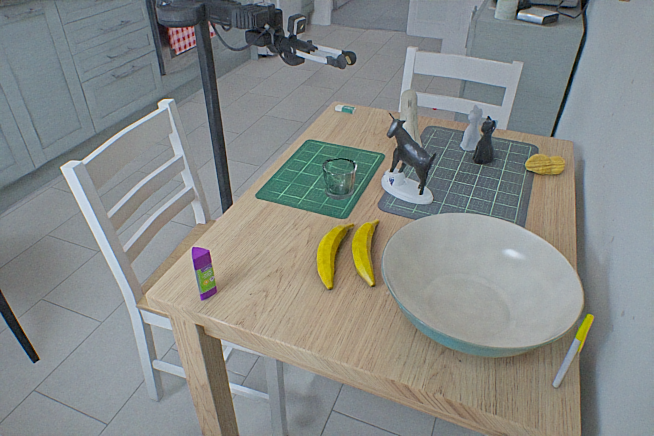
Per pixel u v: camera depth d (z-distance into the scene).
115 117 2.699
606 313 0.737
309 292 0.817
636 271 0.652
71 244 2.078
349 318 0.770
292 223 0.974
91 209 1.028
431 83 3.621
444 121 1.364
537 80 1.875
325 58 1.284
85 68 2.444
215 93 1.645
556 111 1.911
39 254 2.025
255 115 3.152
